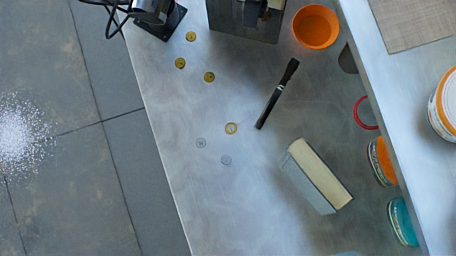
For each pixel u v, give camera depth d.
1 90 2.208
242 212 1.290
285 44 1.346
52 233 2.127
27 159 2.168
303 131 1.316
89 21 2.251
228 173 1.303
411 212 0.779
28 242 2.122
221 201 1.294
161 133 1.316
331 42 1.318
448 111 0.716
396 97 0.799
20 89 2.208
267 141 1.313
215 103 1.326
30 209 2.140
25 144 2.177
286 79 1.316
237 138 1.314
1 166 2.164
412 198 0.762
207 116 1.322
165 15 1.219
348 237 1.281
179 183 1.300
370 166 1.286
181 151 1.310
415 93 0.800
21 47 2.233
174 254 2.120
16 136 2.181
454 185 0.781
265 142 1.313
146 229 2.133
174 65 1.339
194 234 1.283
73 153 2.171
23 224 2.132
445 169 0.784
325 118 1.320
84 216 2.137
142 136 2.184
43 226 2.131
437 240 0.770
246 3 1.073
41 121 2.190
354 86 1.331
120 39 2.240
